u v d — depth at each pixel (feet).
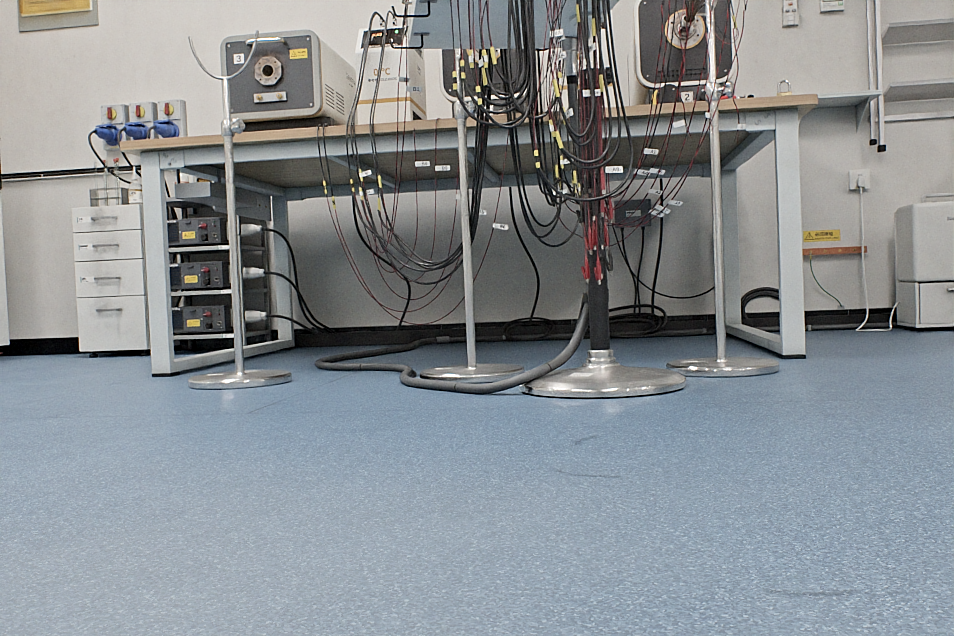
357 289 13.686
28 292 14.456
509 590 2.407
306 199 13.741
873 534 2.771
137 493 3.803
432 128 8.770
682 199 12.956
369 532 3.044
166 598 2.453
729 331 12.021
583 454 4.262
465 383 6.890
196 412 6.414
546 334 12.880
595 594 2.348
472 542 2.874
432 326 13.513
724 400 5.901
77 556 2.892
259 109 9.464
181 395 7.578
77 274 13.122
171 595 2.476
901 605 2.175
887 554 2.570
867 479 3.503
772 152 12.754
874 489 3.338
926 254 11.330
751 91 12.760
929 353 8.509
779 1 12.657
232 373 8.494
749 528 2.898
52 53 14.232
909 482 3.422
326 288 13.754
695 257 12.963
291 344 13.183
